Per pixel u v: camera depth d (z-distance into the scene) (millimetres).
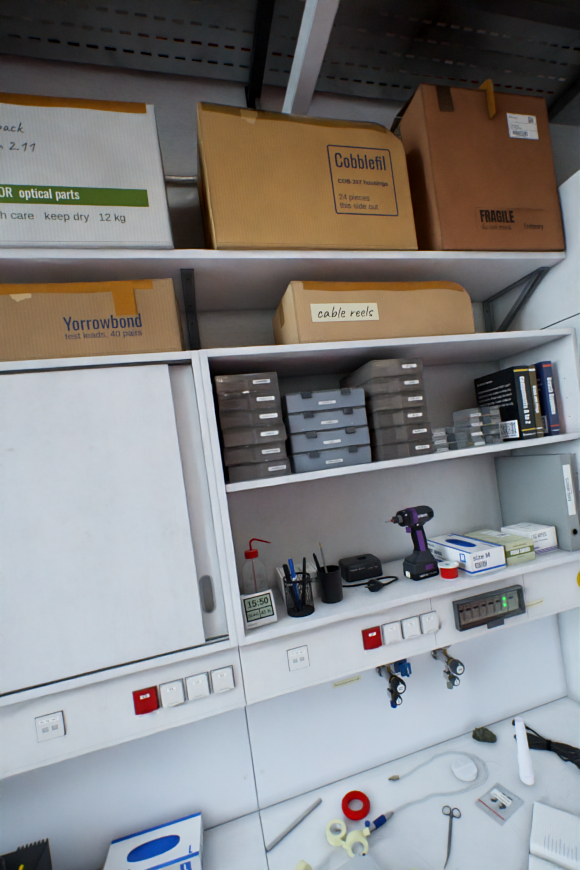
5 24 1028
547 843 924
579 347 1222
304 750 1177
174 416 918
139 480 894
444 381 1455
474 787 1117
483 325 1538
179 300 1150
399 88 1369
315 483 1313
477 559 1134
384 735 1245
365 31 1171
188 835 1018
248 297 1194
